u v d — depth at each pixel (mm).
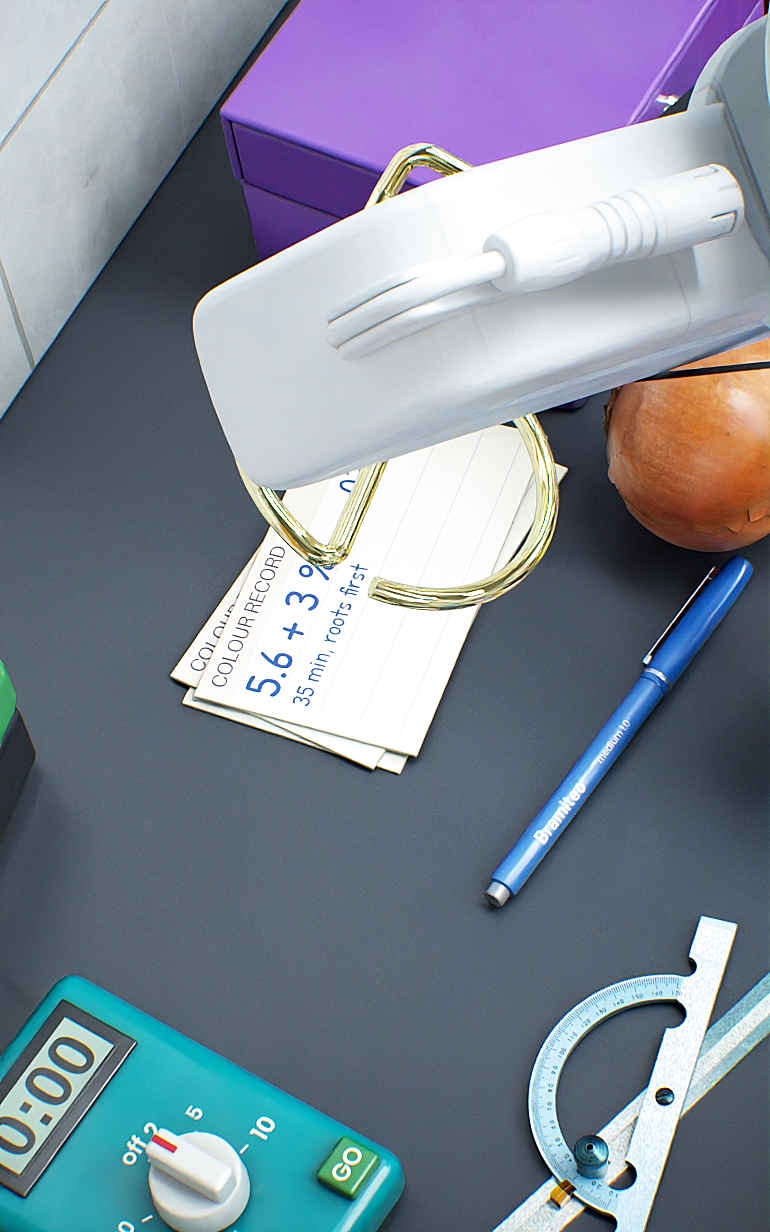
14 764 1002
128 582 1060
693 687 1015
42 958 989
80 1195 919
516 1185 932
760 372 987
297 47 1047
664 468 990
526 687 1022
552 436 1073
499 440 1068
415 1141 943
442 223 495
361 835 1000
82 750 1028
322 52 1045
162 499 1077
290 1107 928
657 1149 928
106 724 1032
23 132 1044
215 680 1031
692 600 1026
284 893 992
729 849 983
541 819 985
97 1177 922
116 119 1100
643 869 983
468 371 495
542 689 1021
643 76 1024
